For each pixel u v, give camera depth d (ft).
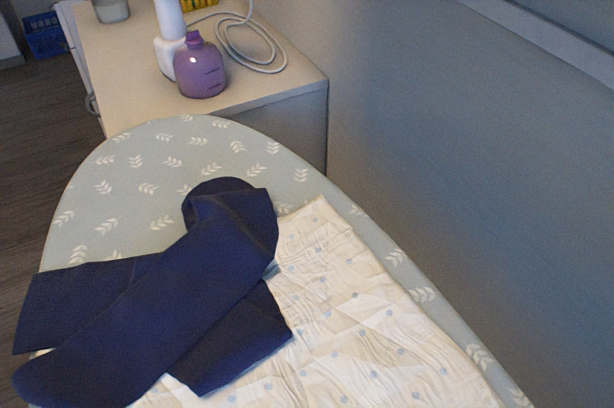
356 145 2.536
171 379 1.189
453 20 1.519
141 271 1.398
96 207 1.659
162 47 2.383
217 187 1.714
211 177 1.768
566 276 1.435
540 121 1.331
